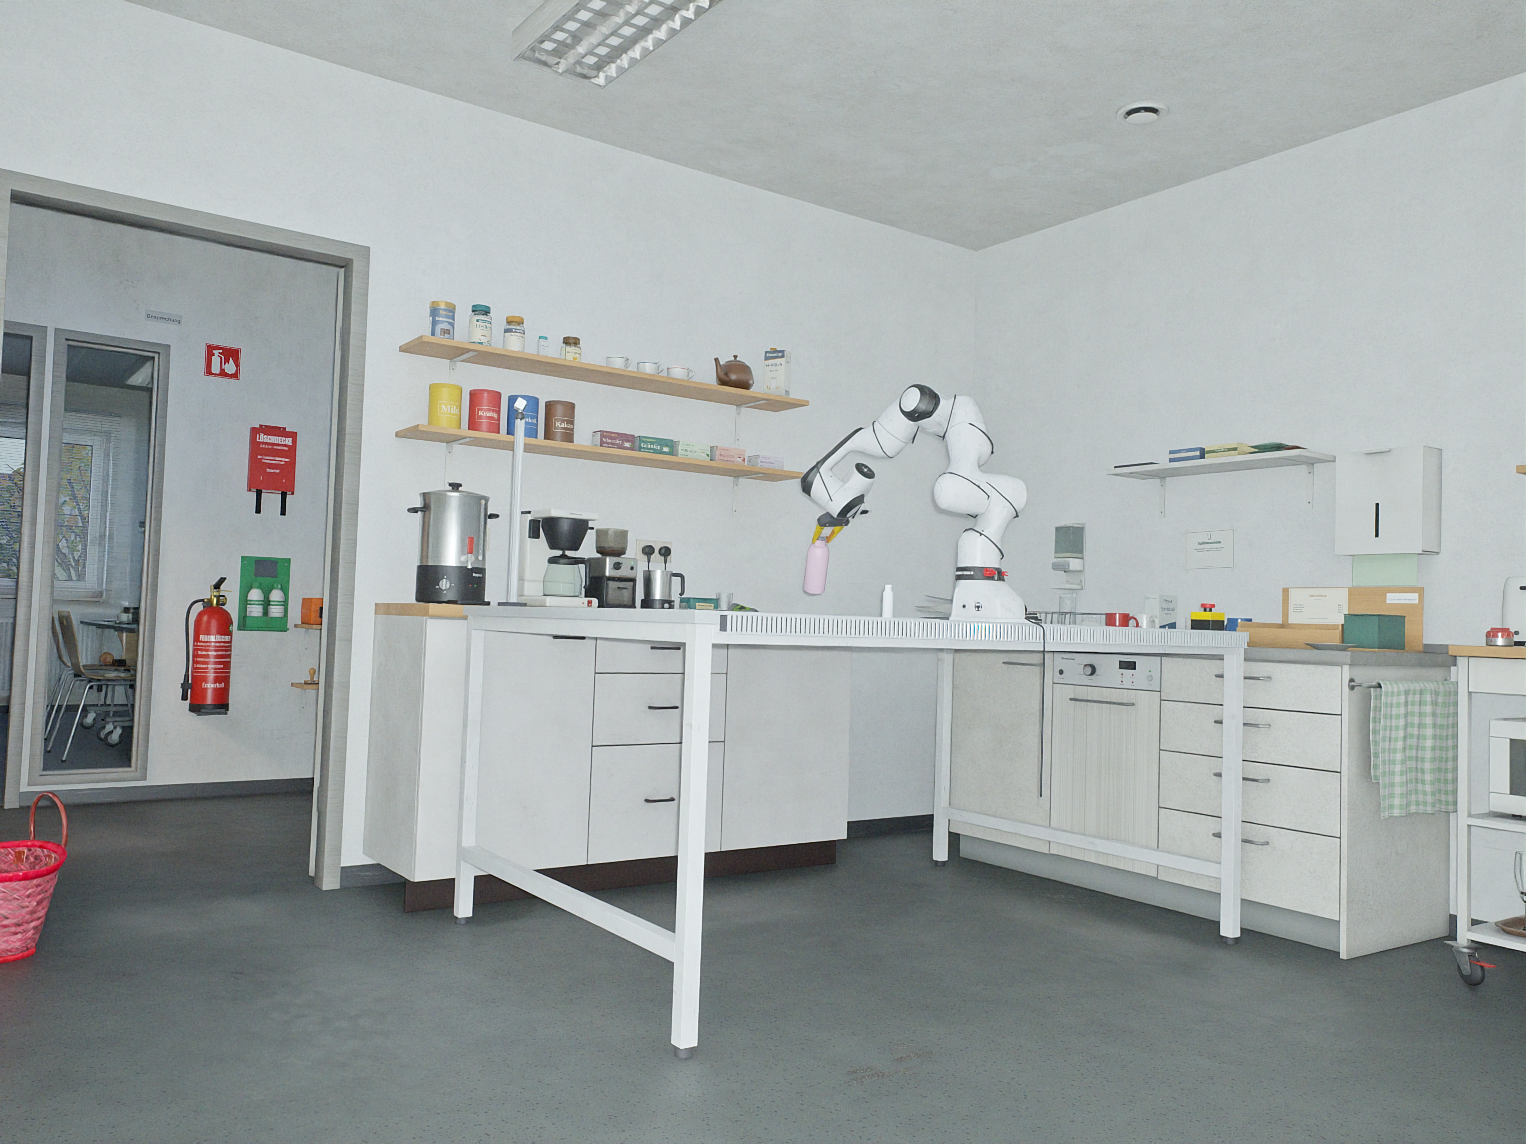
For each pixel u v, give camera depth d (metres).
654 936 2.532
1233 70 3.702
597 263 4.390
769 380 4.659
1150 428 4.691
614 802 3.858
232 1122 2.074
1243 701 3.666
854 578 5.071
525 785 3.682
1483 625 3.677
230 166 3.675
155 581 5.439
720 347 4.696
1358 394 4.028
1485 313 3.721
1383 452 3.827
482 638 3.464
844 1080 2.343
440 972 2.959
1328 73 3.707
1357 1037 2.718
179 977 2.866
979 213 5.020
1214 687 3.748
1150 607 4.420
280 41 3.725
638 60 3.566
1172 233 4.658
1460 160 3.807
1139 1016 2.802
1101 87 3.838
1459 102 3.821
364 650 3.883
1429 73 3.693
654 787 3.944
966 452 3.148
